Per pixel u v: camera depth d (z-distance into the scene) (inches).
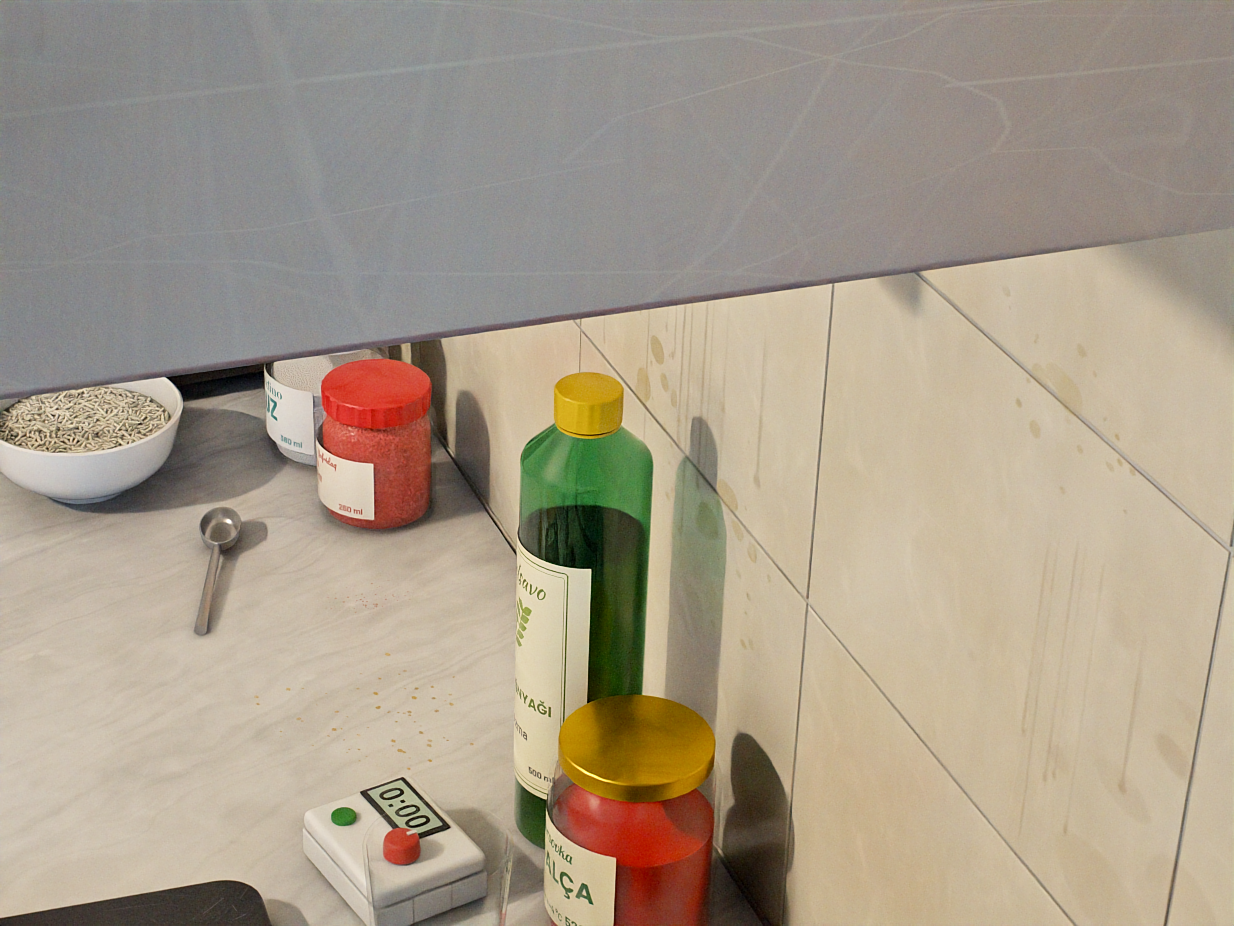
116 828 53.27
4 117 10.57
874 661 44.60
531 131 11.49
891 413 42.52
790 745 48.79
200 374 69.25
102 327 11.17
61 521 63.99
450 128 11.34
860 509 44.22
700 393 50.41
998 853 41.26
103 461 62.84
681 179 11.89
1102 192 12.81
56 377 11.20
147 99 10.76
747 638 50.03
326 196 11.27
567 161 11.63
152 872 52.05
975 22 12.07
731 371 48.75
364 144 11.22
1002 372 38.74
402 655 59.25
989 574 40.10
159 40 10.66
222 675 58.30
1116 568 36.44
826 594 46.11
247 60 10.84
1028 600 39.03
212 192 11.06
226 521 63.75
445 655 59.31
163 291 11.20
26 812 53.64
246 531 63.86
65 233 10.91
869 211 12.36
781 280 12.36
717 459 50.08
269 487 65.81
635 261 12.01
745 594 49.78
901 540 42.88
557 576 49.66
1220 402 33.32
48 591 61.15
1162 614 35.46
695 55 11.61
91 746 55.75
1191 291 33.57
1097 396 36.21
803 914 49.45
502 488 63.89
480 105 11.34
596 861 48.38
